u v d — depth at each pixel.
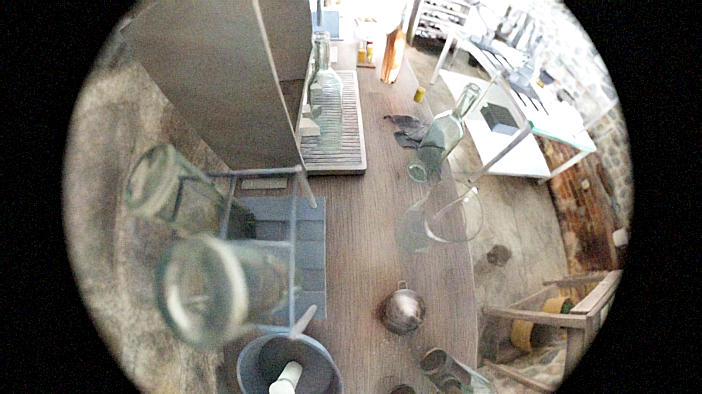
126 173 0.161
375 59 0.765
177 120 0.256
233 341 0.322
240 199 0.338
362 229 0.448
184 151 0.287
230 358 0.301
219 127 0.291
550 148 1.379
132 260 0.159
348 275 0.404
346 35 0.889
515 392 0.454
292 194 0.201
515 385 0.509
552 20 1.102
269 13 0.411
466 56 2.615
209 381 0.229
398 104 0.629
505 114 1.406
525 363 0.650
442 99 1.937
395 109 0.617
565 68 1.269
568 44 1.046
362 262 0.417
